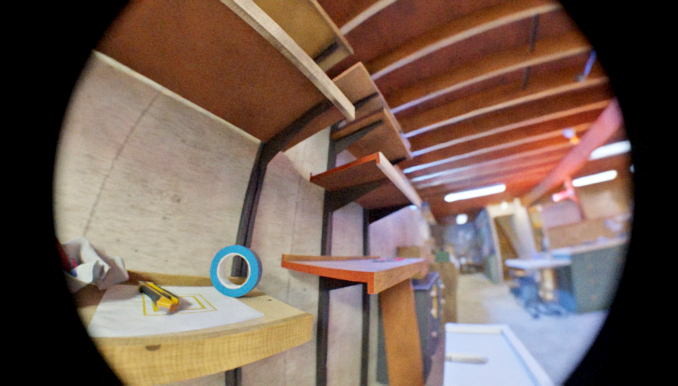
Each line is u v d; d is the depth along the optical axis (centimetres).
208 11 17.5
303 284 64.0
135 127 26.8
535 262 158.3
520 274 217.7
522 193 312.7
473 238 611.4
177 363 9.6
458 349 50.8
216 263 30.6
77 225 15.1
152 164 30.4
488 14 60.6
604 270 83.1
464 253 615.9
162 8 14.1
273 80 33.6
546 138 153.6
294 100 39.6
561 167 172.7
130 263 23.0
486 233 406.8
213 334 14.1
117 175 23.3
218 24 20.1
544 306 136.2
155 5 13.1
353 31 94.1
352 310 86.3
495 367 34.0
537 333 96.0
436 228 448.3
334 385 60.5
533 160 186.4
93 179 18.7
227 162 48.5
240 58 27.5
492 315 168.8
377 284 33.1
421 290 95.3
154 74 25.6
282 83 34.6
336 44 54.7
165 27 17.4
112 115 21.9
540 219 458.4
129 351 6.8
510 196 330.5
